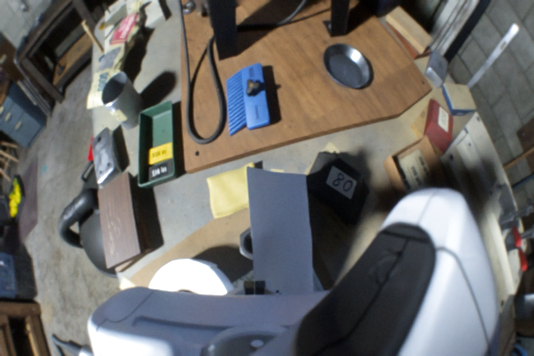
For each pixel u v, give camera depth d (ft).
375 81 1.418
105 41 1.652
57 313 3.549
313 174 1.241
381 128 1.385
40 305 3.536
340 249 1.185
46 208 4.351
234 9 1.184
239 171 1.266
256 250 0.615
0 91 2.798
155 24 1.701
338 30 1.483
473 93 3.480
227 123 1.336
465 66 3.419
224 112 1.358
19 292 2.833
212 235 1.219
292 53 1.483
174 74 1.543
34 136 4.912
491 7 2.002
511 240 0.898
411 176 1.266
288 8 1.638
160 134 1.391
